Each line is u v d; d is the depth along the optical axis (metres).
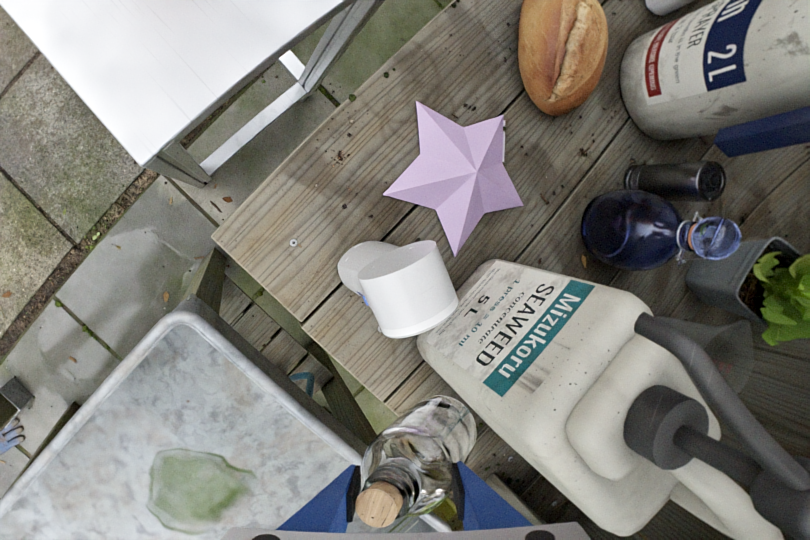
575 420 0.267
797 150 0.542
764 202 0.548
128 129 0.433
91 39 0.414
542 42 0.411
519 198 0.493
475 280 0.466
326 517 0.133
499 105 0.478
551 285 0.358
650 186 0.468
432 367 0.477
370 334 0.496
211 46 0.431
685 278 0.545
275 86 1.266
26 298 1.265
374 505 0.159
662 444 0.225
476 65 0.469
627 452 0.254
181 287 1.315
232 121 1.267
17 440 1.303
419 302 0.335
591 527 0.553
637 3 0.481
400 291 0.335
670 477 0.298
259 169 1.295
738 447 0.480
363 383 0.504
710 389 0.157
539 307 0.352
